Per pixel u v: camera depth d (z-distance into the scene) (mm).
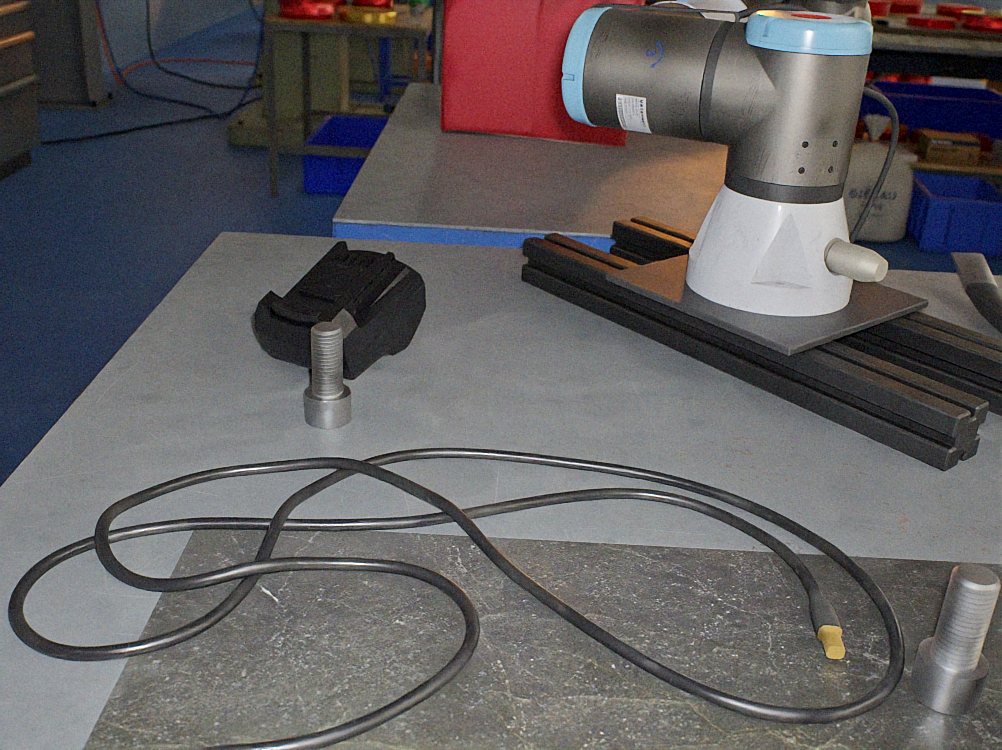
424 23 3936
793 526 601
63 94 5381
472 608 513
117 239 3506
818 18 754
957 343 777
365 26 3804
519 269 996
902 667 493
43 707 448
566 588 543
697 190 1304
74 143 4665
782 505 632
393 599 527
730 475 662
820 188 774
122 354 774
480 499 619
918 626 531
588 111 826
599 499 625
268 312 740
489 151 1432
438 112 1656
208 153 4635
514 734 447
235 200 3998
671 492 639
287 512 572
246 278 933
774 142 762
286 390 736
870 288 860
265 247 1013
